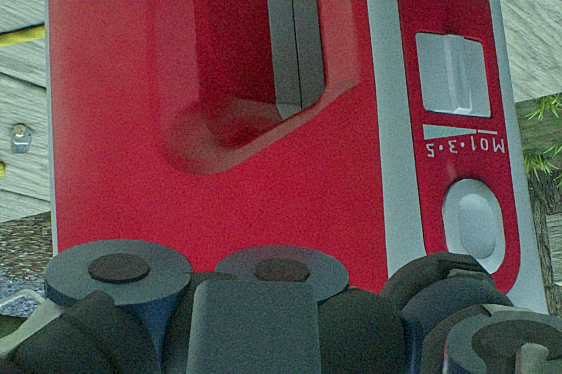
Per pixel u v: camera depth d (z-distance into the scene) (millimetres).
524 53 756
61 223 390
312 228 324
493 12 337
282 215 331
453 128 321
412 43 321
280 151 334
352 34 324
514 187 328
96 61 384
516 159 330
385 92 315
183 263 223
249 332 157
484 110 328
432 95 320
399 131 314
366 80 319
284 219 331
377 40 318
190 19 368
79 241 381
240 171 342
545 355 226
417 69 319
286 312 161
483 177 322
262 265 225
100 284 216
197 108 363
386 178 311
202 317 160
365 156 316
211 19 369
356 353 212
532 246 327
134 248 228
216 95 366
